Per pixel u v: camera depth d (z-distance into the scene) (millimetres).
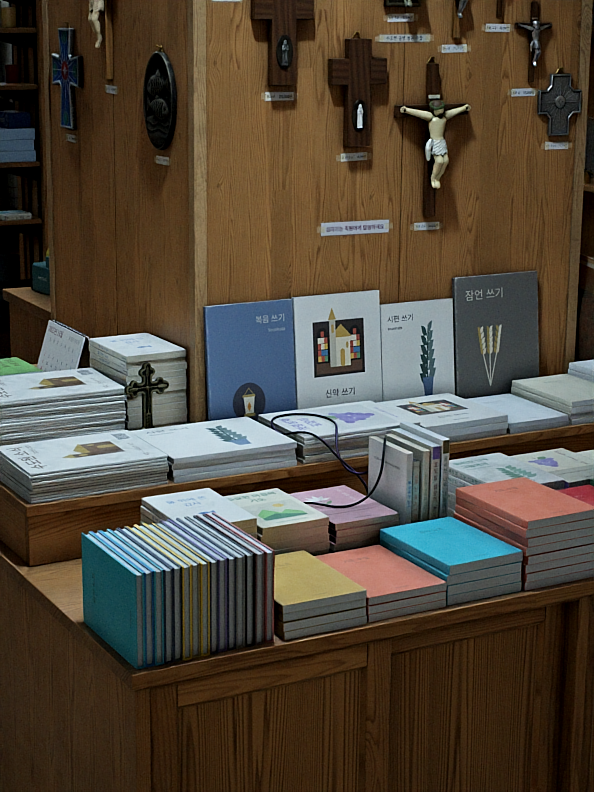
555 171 3486
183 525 2564
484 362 3466
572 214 3529
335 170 3223
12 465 2832
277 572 2610
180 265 3180
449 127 3331
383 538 2784
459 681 2717
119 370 3170
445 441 2848
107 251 3508
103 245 3525
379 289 3333
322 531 2750
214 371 3160
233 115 3089
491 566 2658
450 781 2755
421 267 3372
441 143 3282
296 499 2845
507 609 2671
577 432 3319
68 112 3593
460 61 3310
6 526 2882
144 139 3269
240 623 2446
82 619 2559
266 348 3209
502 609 2666
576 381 3483
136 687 2359
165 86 3131
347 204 3253
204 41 3023
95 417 3104
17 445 2929
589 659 2839
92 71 3473
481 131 3372
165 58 3121
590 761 2903
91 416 3099
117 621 2417
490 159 3398
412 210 3331
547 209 3498
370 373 3332
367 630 2540
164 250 3241
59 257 3773
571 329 3596
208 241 3120
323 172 3210
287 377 3240
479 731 2763
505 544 2716
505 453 3245
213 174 3095
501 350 3484
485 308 3451
